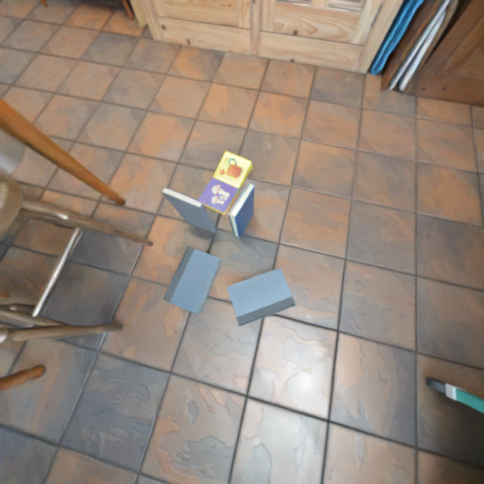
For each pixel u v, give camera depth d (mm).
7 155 832
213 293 705
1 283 725
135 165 872
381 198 810
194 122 943
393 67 907
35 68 1066
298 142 898
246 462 565
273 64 1053
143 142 909
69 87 1020
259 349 651
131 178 852
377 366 632
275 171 854
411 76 880
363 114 943
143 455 574
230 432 586
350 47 941
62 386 626
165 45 1109
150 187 838
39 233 782
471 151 873
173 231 778
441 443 573
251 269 729
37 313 545
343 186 828
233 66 1052
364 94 981
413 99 967
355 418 593
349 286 707
